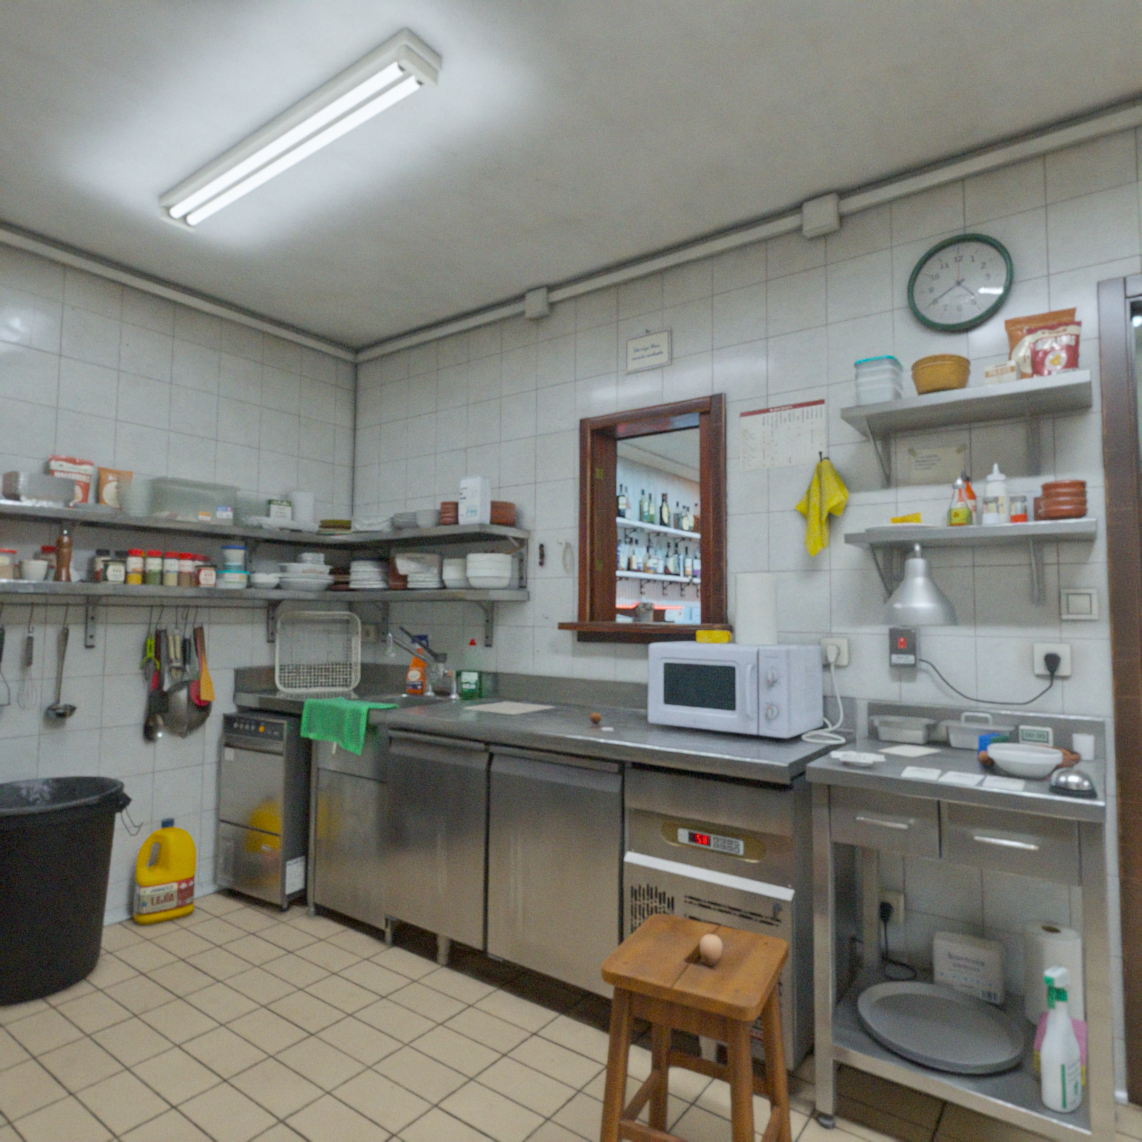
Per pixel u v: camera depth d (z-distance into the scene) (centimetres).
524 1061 198.1
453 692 315.9
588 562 290.5
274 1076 190.8
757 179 233.3
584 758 216.7
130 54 183.3
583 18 170.9
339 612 346.4
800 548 242.2
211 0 166.9
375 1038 208.2
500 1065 196.3
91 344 285.9
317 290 316.8
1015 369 189.6
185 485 304.6
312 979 241.3
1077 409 199.4
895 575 224.3
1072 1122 146.9
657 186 237.6
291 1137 168.7
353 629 358.7
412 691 332.8
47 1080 188.3
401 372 366.3
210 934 274.2
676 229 264.0
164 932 275.5
